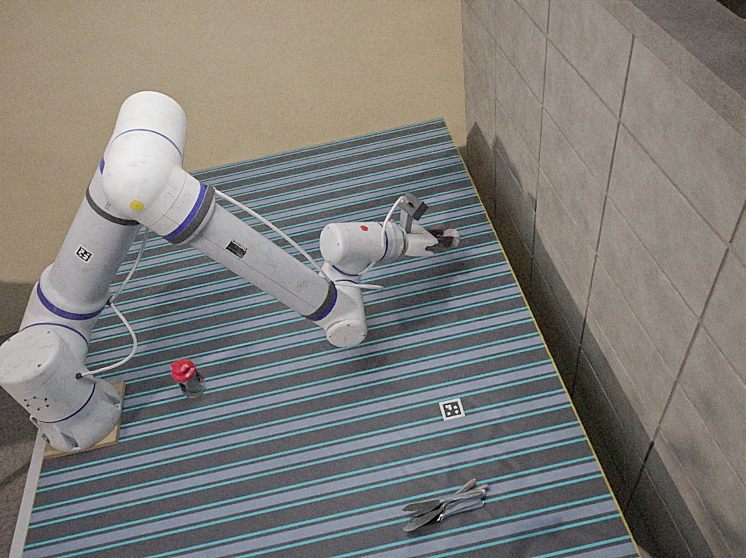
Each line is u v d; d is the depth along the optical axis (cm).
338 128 265.0
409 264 183.7
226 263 126.6
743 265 101.6
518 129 197.9
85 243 134.6
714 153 101.4
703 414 125.4
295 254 193.3
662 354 136.8
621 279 148.5
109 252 136.8
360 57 244.2
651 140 119.8
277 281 132.2
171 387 165.5
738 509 120.8
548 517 129.7
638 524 176.8
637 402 156.7
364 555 129.6
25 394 138.2
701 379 122.8
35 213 265.3
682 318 124.4
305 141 266.3
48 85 228.0
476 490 133.6
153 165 110.5
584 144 150.8
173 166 114.8
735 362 109.8
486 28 207.5
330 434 149.6
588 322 177.5
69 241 137.1
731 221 101.3
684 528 147.2
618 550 123.6
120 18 216.6
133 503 144.6
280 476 144.1
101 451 155.2
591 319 174.5
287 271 132.9
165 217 114.0
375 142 227.1
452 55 251.3
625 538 124.9
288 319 175.8
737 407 112.6
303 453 147.2
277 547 133.2
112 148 113.9
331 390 158.0
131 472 150.1
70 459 154.9
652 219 126.8
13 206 260.8
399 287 178.2
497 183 238.7
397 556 128.6
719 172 101.3
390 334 167.4
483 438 143.5
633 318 147.1
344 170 218.5
